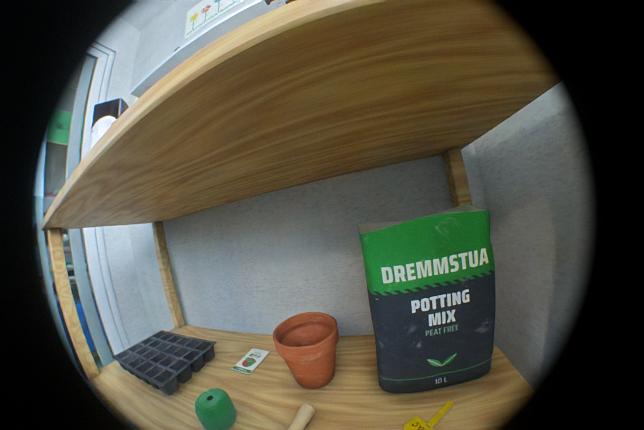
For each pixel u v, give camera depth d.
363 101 0.189
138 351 0.465
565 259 0.211
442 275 0.286
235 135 0.214
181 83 0.114
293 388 0.374
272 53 0.109
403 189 0.533
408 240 0.298
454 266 0.281
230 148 0.245
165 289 0.734
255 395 0.359
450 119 0.254
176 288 0.806
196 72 0.109
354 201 0.573
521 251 0.335
